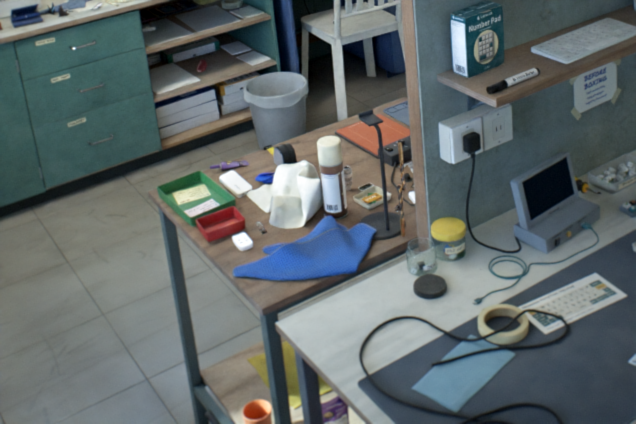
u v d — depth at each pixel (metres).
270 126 4.075
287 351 2.616
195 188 2.375
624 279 1.874
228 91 4.350
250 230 2.169
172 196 2.349
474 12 1.891
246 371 2.554
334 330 1.800
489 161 2.093
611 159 2.347
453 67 1.934
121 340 2.991
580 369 1.639
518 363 1.667
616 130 2.333
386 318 1.822
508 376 1.637
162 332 3.011
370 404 1.604
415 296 1.881
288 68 4.477
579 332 1.732
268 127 4.080
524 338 1.729
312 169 2.298
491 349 1.697
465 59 1.895
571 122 2.226
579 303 1.812
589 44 2.007
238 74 4.256
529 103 2.126
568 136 2.231
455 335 1.744
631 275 1.884
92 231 3.642
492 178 2.111
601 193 2.199
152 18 4.365
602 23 2.115
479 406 1.574
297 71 4.417
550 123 2.183
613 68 2.269
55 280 3.342
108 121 3.920
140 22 3.923
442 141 1.979
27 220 3.764
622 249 1.972
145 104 4.000
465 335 1.750
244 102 4.428
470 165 2.061
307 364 1.828
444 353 1.708
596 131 2.288
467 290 1.886
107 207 3.812
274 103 4.024
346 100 4.637
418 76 1.921
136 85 3.956
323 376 1.692
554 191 2.068
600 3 2.191
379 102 4.581
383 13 4.542
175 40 4.066
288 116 4.067
